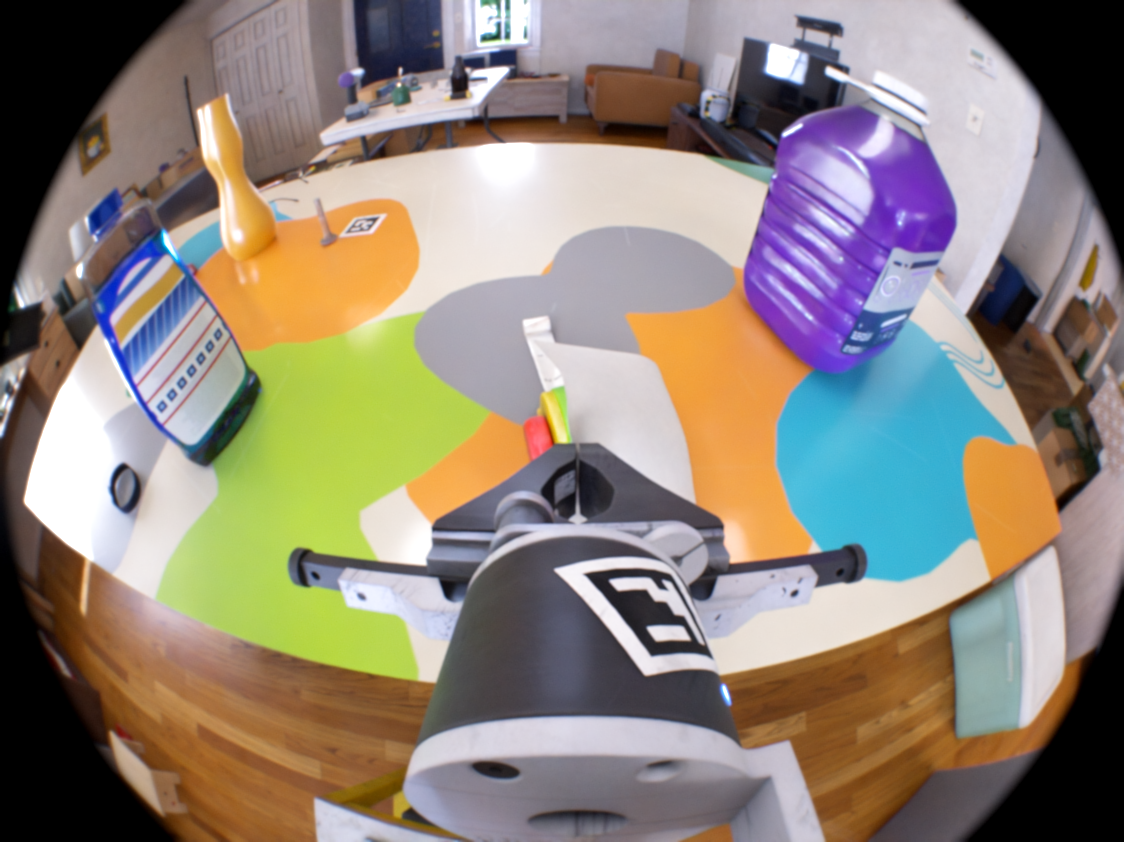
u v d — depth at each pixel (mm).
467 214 462
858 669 817
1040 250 1489
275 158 2721
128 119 836
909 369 342
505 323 346
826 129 200
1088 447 726
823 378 325
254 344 335
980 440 293
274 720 690
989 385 345
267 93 2106
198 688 670
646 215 469
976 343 394
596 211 469
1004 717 388
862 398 314
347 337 337
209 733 592
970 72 354
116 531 203
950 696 686
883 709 729
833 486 265
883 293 233
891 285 226
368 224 459
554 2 2336
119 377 315
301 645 192
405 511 248
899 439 290
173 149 1657
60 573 627
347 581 101
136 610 739
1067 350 1952
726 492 262
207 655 745
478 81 1437
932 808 351
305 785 595
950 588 210
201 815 351
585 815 52
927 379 337
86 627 571
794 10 1079
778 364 331
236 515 235
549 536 87
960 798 280
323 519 241
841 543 239
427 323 346
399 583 103
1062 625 389
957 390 332
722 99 1636
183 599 190
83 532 188
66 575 646
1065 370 1857
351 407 293
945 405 317
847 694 780
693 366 324
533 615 63
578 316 353
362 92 1679
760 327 357
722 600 95
